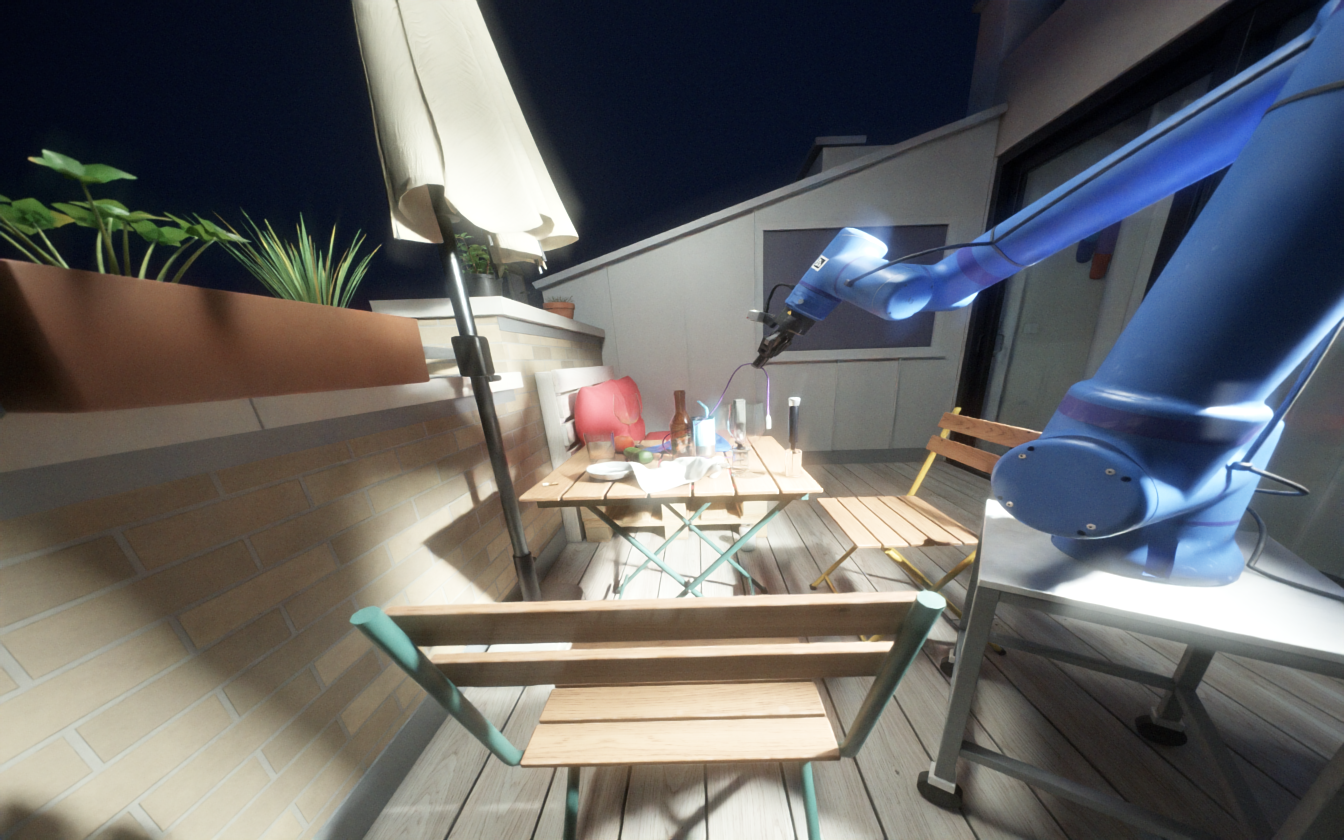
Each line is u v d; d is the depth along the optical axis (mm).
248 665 588
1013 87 2320
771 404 3041
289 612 650
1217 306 376
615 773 854
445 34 725
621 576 1652
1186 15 1514
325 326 587
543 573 1649
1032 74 2190
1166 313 407
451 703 378
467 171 752
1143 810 607
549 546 1727
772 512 907
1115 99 1856
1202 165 487
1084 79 1910
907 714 971
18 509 395
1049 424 526
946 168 2517
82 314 355
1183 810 753
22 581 398
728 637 348
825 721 532
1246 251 356
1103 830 726
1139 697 997
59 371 344
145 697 480
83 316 355
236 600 578
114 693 455
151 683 486
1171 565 567
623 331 2853
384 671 831
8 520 392
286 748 634
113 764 452
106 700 449
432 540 999
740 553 1794
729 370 2951
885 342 2913
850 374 2964
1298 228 334
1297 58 405
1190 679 812
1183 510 483
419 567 949
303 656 668
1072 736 903
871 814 763
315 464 707
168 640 503
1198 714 761
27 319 328
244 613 587
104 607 451
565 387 1768
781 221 2616
